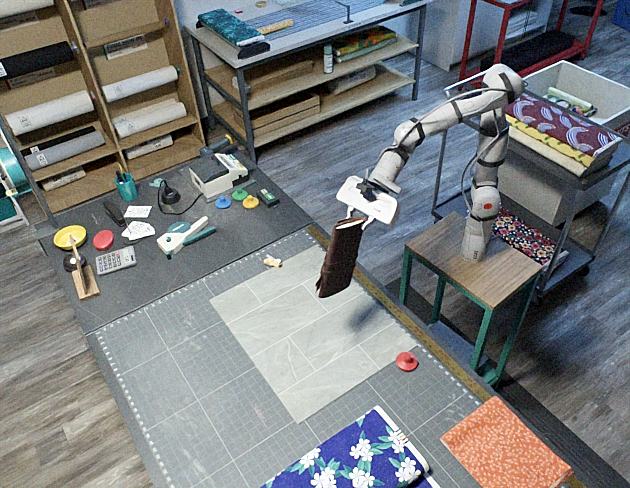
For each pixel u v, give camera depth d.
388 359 1.701
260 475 1.460
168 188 2.282
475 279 1.957
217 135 4.353
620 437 2.429
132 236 2.133
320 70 4.014
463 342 2.519
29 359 2.871
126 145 3.750
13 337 2.980
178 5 3.733
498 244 2.079
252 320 1.835
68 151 3.603
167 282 1.981
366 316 1.826
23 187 2.019
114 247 2.127
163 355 1.752
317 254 2.047
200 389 1.656
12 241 3.546
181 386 1.667
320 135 4.289
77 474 2.415
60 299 3.165
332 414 1.578
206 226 2.193
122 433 2.546
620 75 4.768
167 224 2.212
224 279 1.980
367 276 1.960
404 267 2.186
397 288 3.102
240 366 1.709
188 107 4.000
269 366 1.701
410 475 1.397
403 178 3.847
